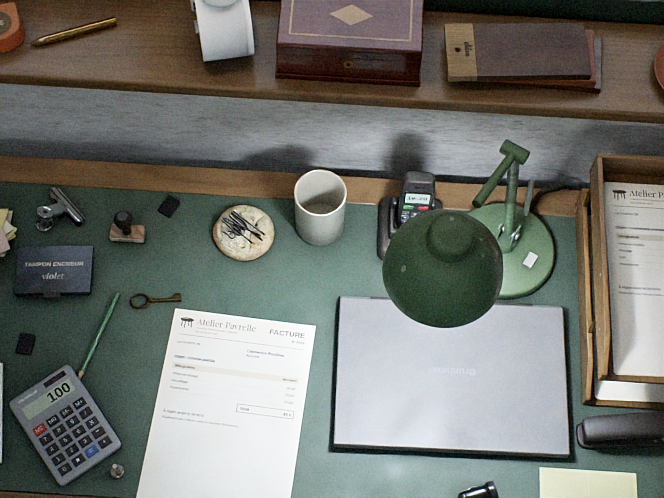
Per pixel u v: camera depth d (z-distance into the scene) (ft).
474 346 5.552
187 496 5.281
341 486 5.318
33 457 5.349
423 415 5.397
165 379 5.522
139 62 5.464
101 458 5.306
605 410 5.502
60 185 5.977
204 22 5.173
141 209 5.922
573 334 5.668
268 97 5.454
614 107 5.407
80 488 5.291
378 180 6.021
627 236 5.491
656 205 5.567
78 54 5.477
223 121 5.882
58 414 5.375
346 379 5.467
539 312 5.636
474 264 4.179
